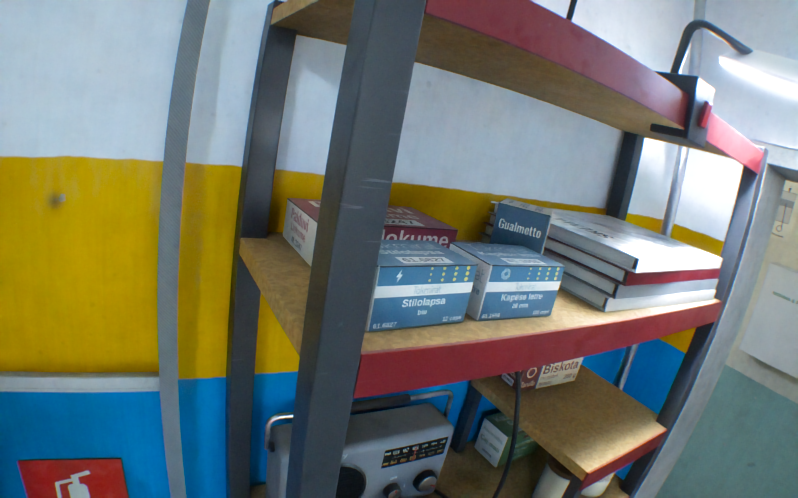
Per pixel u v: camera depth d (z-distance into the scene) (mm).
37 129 368
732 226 577
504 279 367
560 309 433
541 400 712
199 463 583
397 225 453
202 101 444
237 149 479
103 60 380
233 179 488
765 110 715
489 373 350
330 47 488
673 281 499
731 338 913
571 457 570
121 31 378
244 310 502
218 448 590
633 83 326
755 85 728
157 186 451
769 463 1698
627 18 691
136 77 403
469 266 346
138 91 409
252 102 450
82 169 405
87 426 486
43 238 404
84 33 360
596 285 470
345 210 247
